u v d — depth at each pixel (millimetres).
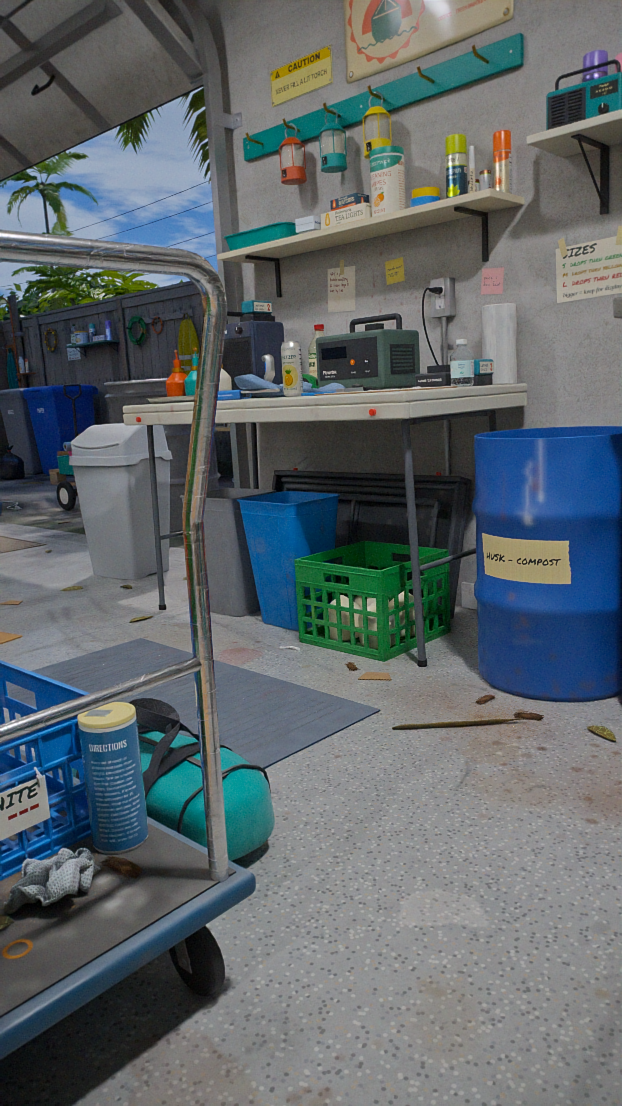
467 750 1680
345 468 3006
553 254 2317
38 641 2639
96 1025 995
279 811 1479
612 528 1816
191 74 3065
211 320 811
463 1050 926
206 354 824
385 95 2578
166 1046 956
